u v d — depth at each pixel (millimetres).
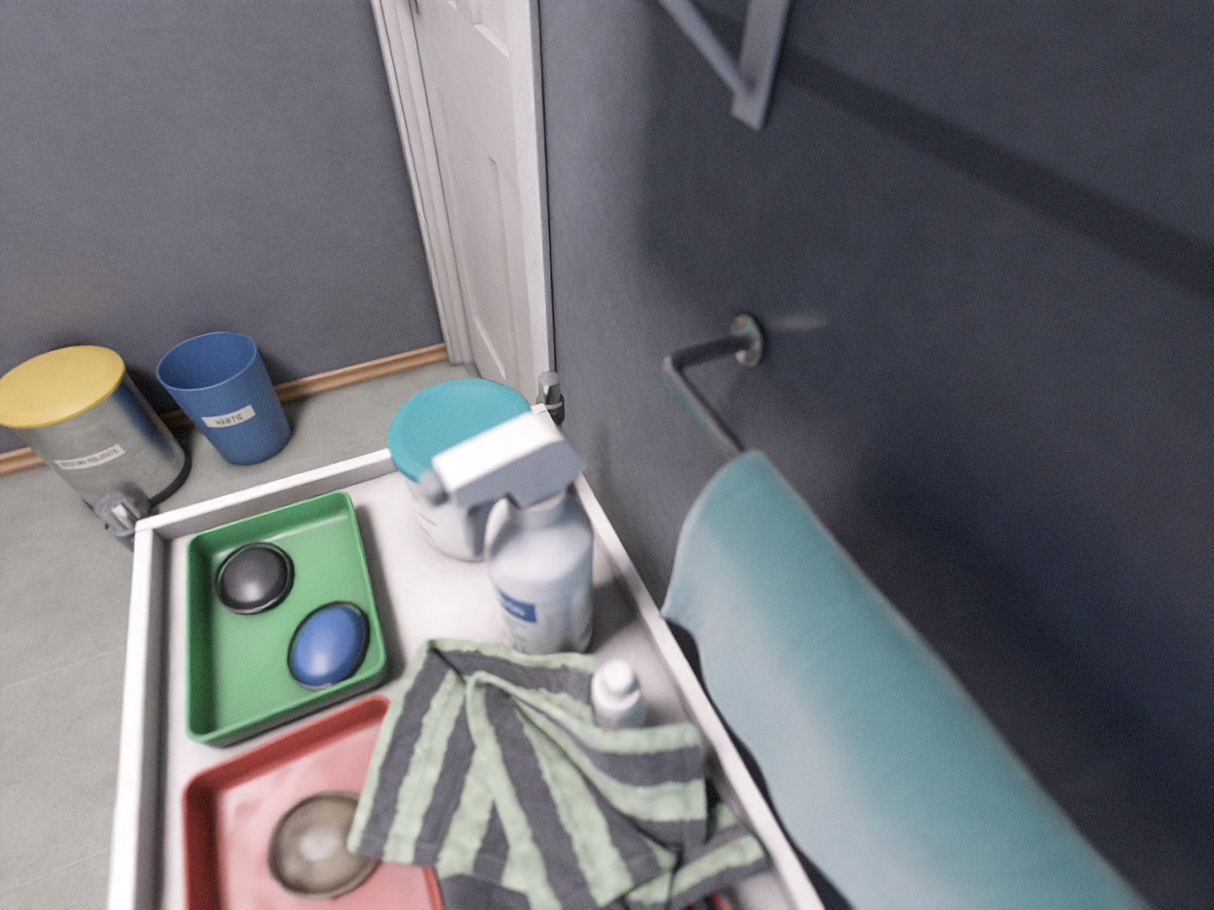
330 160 1406
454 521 445
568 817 324
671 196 401
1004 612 254
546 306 722
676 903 305
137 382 1583
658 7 351
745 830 342
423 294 1744
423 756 364
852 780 236
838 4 240
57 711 1199
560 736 374
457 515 439
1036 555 232
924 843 213
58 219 1274
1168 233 166
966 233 220
